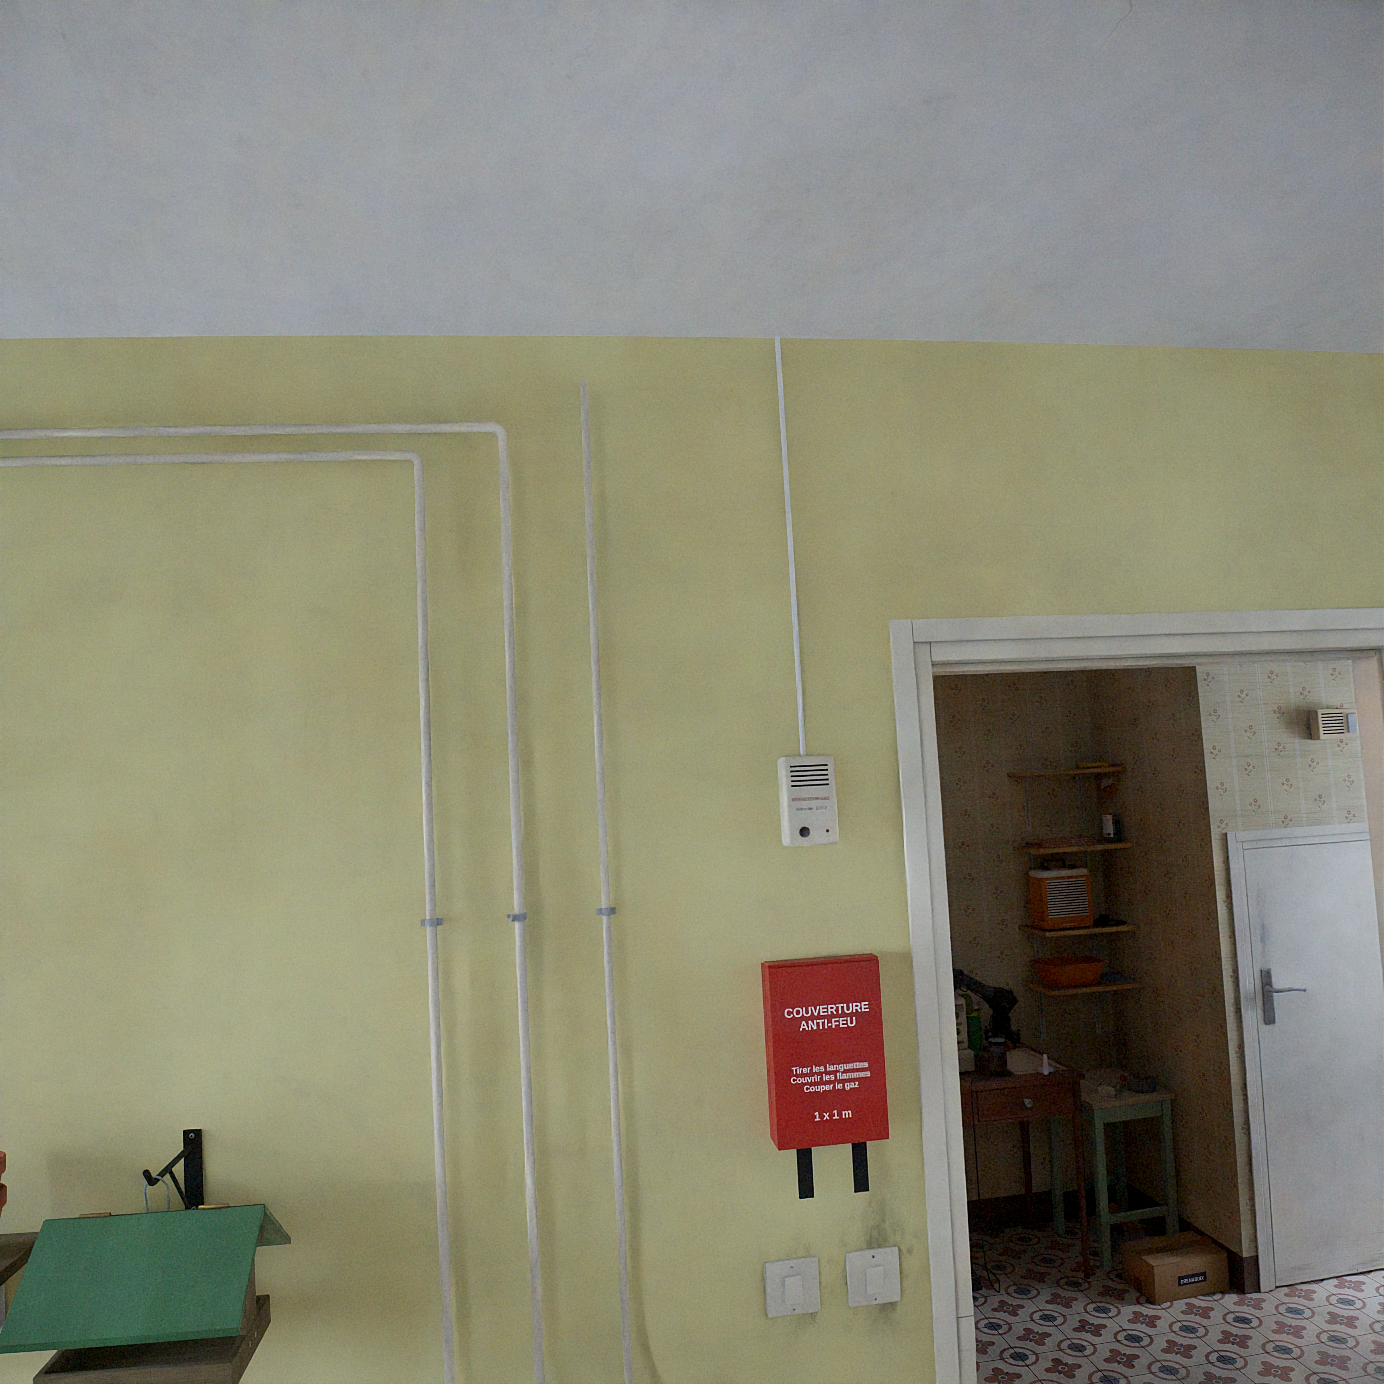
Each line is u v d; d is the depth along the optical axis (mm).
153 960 1383
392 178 1126
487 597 1492
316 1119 1391
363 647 1461
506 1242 1408
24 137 1008
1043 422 1638
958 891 4297
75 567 1419
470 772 1465
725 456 1561
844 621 1560
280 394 1480
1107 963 4355
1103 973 4268
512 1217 1413
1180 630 1626
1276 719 3728
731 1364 1432
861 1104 1438
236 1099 1380
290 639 1449
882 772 1545
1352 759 3756
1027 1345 3288
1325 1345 3142
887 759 1548
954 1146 1505
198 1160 1361
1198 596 1645
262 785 1425
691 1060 1467
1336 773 3741
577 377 1542
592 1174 1433
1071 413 1646
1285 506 1683
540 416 1528
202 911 1398
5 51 888
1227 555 1659
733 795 1512
